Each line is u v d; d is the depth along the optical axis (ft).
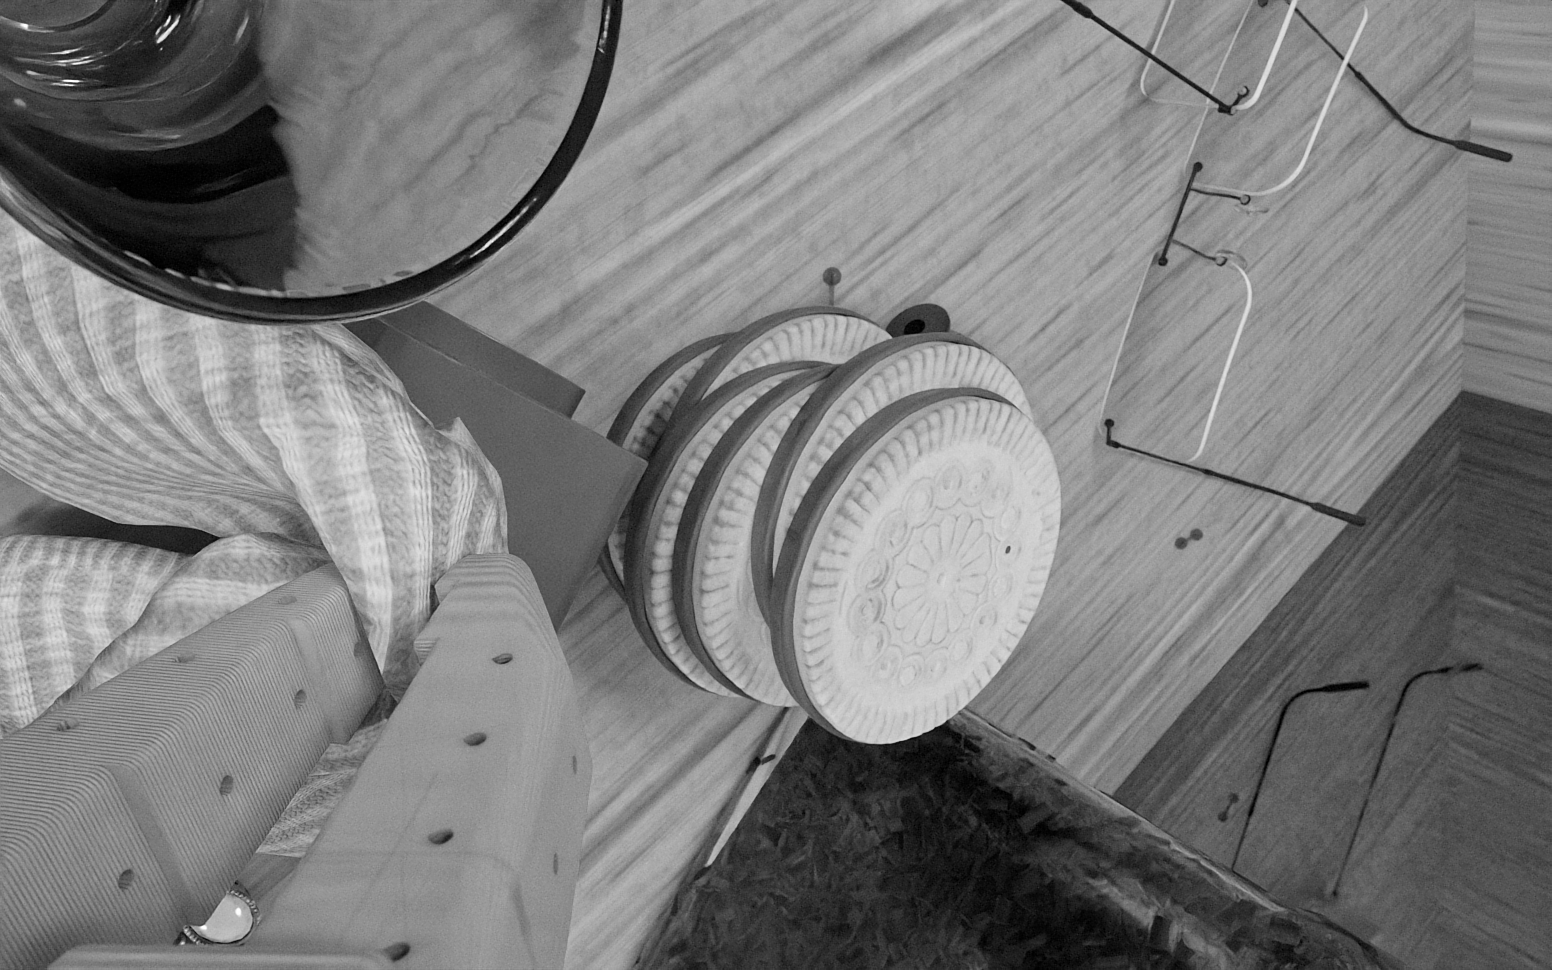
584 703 0.840
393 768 0.291
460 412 0.533
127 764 0.301
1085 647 1.249
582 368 0.754
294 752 0.360
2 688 0.509
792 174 0.813
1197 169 1.080
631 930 0.942
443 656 0.331
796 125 0.802
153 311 0.371
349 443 0.363
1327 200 1.282
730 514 0.661
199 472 0.401
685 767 0.924
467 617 0.348
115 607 0.517
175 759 0.314
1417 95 1.337
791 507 0.651
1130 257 1.088
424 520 0.375
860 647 0.671
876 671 0.688
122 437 0.393
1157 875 0.736
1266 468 1.382
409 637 0.375
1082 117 0.985
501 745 0.295
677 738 0.909
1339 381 1.433
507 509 0.564
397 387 0.398
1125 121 1.023
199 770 0.323
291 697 0.358
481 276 0.692
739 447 0.665
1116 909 0.734
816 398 0.664
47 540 0.527
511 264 0.701
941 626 0.711
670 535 0.679
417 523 0.373
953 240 0.933
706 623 0.678
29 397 0.402
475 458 0.401
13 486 0.573
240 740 0.337
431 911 0.247
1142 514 1.239
